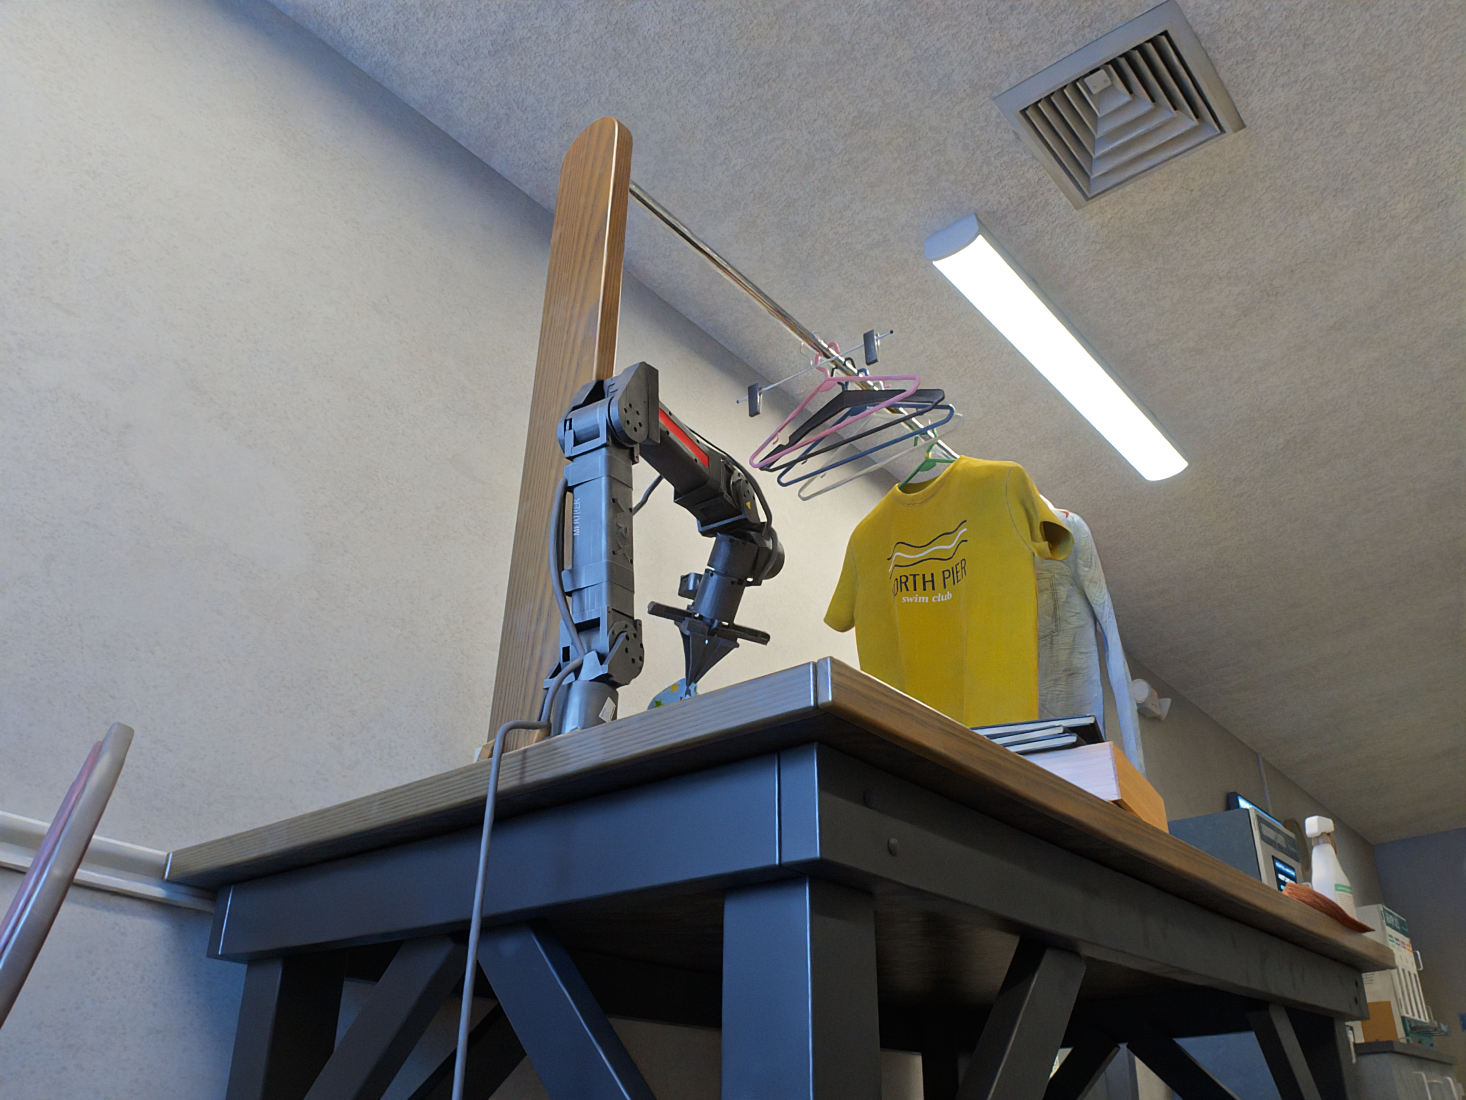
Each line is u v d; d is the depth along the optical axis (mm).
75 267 1553
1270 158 2294
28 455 1421
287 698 1610
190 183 1754
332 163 2010
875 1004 849
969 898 935
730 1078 811
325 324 1882
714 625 1368
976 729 1479
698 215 2474
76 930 1283
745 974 840
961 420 2053
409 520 1888
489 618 1956
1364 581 3988
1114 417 2998
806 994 798
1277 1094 3306
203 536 1587
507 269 2297
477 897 888
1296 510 3556
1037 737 1427
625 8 2026
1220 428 3164
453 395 2062
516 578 1389
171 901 1377
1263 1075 3356
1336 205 2400
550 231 2452
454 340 2110
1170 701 4513
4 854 1237
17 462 1406
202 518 1595
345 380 1877
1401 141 2230
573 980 983
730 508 1370
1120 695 2070
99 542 1464
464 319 2150
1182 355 2879
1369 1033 4603
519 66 2139
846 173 2362
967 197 2416
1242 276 2613
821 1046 784
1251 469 3349
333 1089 1121
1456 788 6329
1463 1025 6698
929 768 895
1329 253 2533
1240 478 3394
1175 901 1309
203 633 1541
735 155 2324
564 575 1123
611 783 947
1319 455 3274
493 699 1318
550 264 1665
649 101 2208
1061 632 2246
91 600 1431
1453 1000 6786
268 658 1607
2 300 1451
